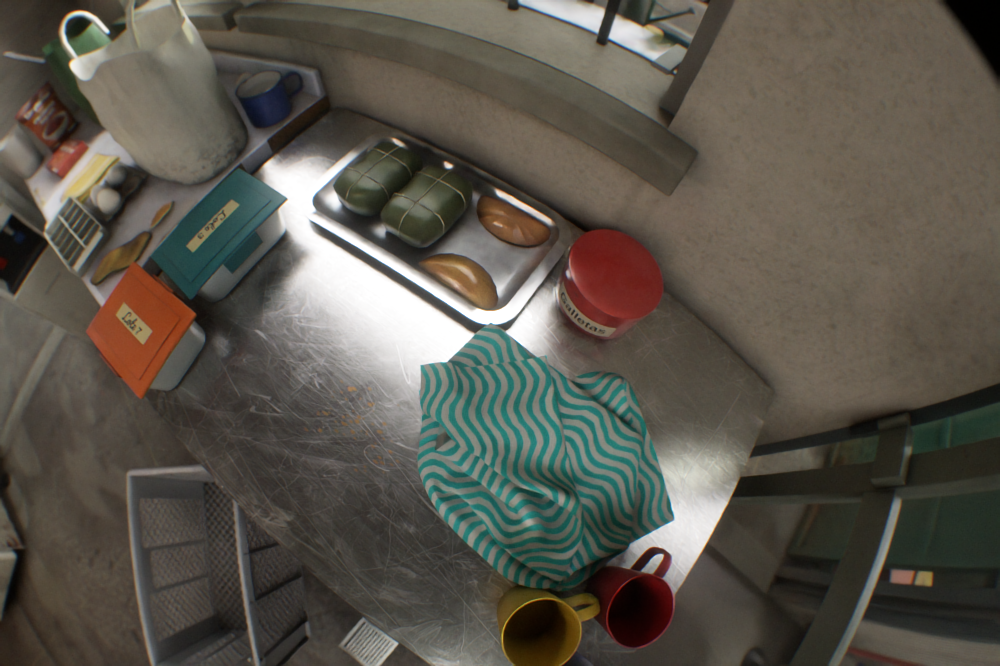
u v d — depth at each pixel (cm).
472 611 43.1
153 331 42.2
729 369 47.9
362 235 49.9
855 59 8.8
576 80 31.0
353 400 47.7
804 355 38.6
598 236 43.4
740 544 124.2
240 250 44.8
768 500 54.6
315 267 51.1
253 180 46.2
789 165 22.7
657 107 30.5
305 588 124.7
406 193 46.8
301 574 125.1
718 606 120.1
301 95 56.2
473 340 48.4
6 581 107.1
